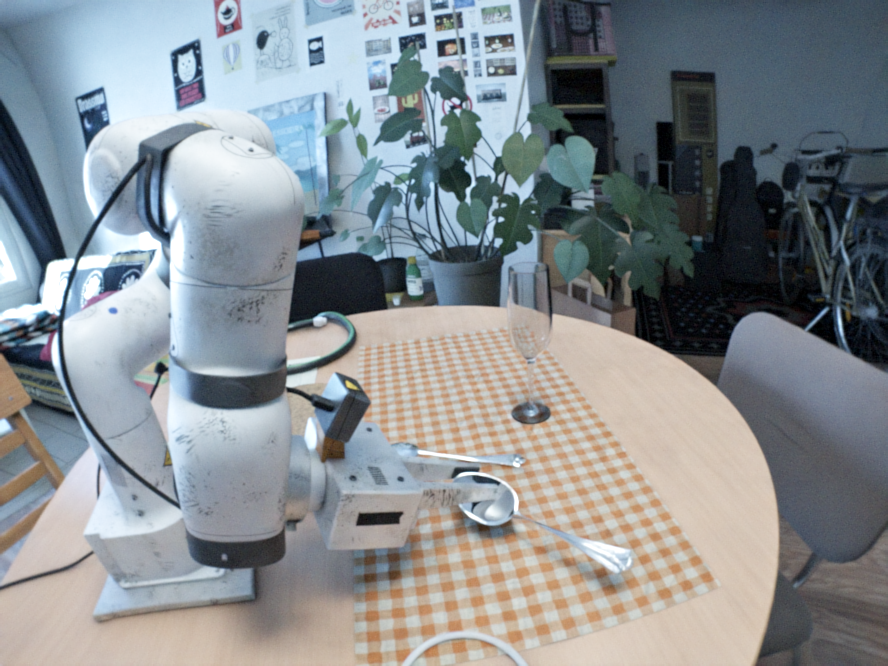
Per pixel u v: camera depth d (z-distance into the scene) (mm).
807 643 569
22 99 2810
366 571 447
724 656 299
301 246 2144
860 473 493
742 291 3088
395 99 2140
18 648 351
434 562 453
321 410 393
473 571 438
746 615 327
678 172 3593
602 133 2696
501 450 618
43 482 1671
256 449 261
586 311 2057
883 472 465
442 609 397
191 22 2261
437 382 804
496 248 1966
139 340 385
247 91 2349
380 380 828
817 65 2961
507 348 899
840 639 867
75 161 3029
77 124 2871
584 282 2032
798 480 606
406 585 427
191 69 2390
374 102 2176
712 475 510
